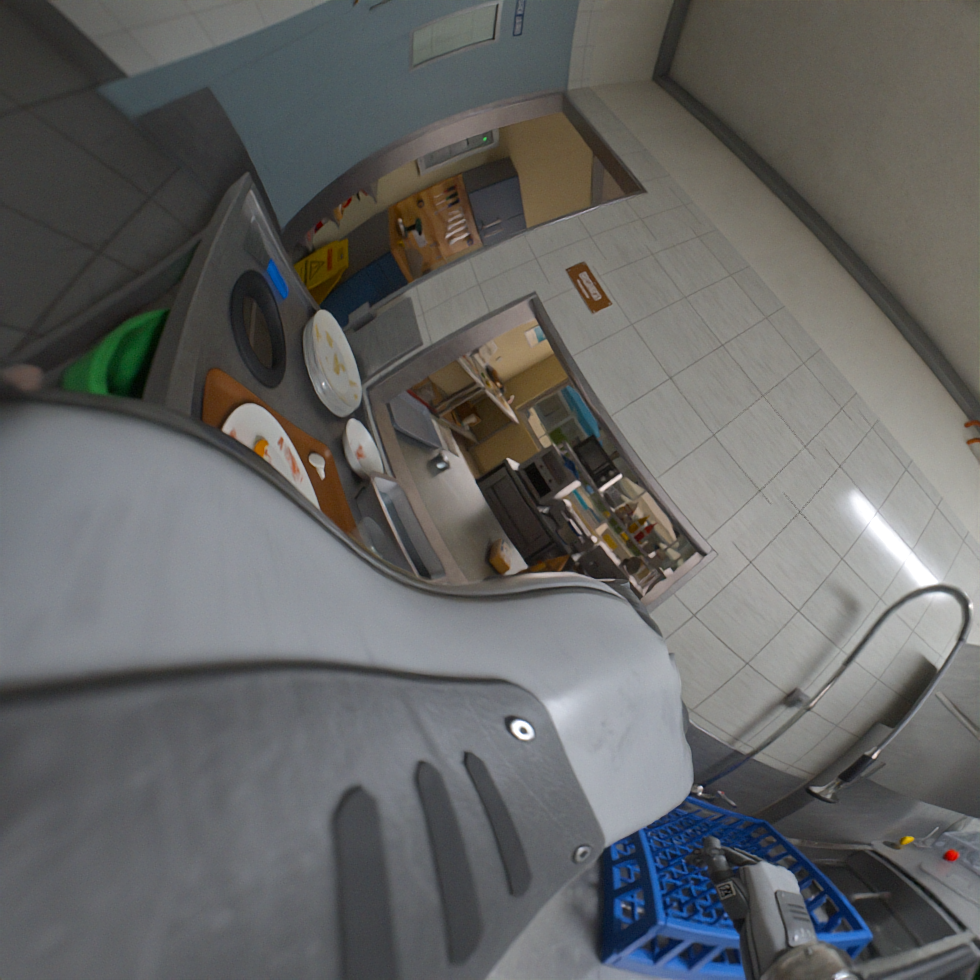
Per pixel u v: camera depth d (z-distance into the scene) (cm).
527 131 198.4
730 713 55.2
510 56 99.5
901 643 79.2
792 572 81.6
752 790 36.5
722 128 161.1
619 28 129.0
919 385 133.9
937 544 101.4
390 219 139.3
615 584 7.0
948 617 88.3
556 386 472.8
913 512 104.3
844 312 136.0
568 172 260.2
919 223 124.5
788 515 89.3
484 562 76.5
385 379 58.5
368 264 122.3
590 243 105.4
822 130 132.6
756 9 118.2
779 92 135.9
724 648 65.3
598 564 211.6
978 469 125.6
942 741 39.5
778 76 131.7
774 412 103.3
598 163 271.5
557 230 102.4
